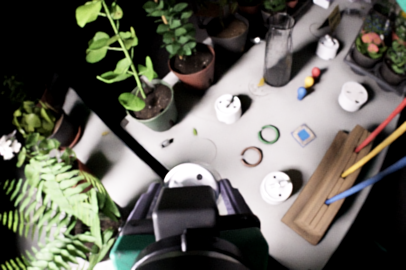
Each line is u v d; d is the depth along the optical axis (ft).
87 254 1.304
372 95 1.662
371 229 2.982
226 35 1.928
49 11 10.935
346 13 2.152
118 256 0.309
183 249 0.262
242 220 0.406
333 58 1.913
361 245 2.338
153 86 1.821
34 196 2.062
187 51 1.754
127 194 1.828
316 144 1.628
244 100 1.944
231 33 1.937
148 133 2.034
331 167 1.327
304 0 2.172
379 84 1.646
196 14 5.490
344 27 2.060
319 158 1.578
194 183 0.769
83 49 7.143
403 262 2.510
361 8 2.147
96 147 2.120
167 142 1.892
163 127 1.896
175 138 1.944
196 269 0.210
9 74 3.629
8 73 3.684
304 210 1.247
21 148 2.277
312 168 1.562
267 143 1.708
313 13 2.248
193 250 0.263
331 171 1.231
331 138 1.614
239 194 0.622
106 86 5.857
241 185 1.644
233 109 1.777
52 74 2.972
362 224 3.069
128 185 1.861
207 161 1.788
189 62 1.874
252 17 2.236
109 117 5.324
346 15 2.137
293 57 2.026
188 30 1.592
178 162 1.843
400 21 1.508
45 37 8.973
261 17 2.169
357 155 1.225
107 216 1.262
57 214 1.204
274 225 1.466
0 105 2.835
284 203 1.512
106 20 7.677
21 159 1.427
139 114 1.761
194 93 2.103
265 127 1.772
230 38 1.863
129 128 2.113
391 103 1.580
